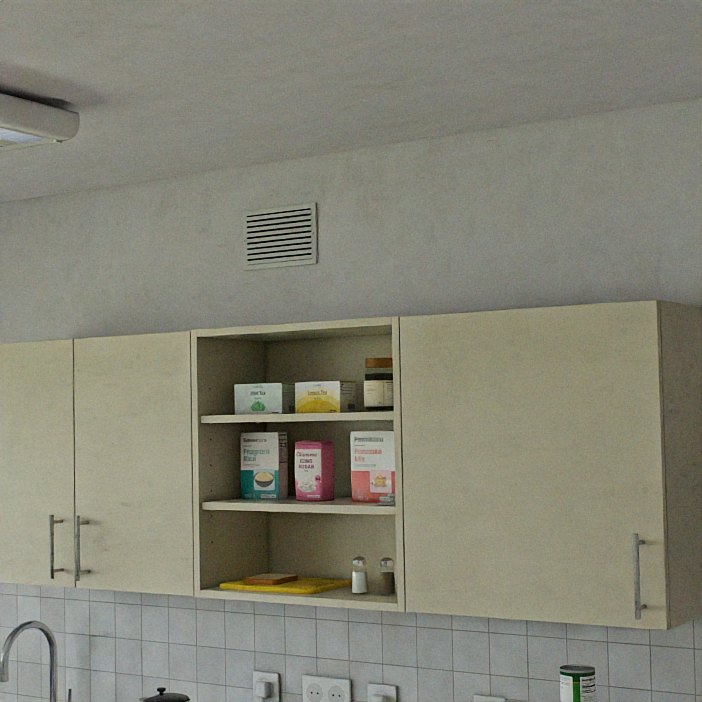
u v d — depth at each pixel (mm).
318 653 3395
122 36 2358
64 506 3465
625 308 2649
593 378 2681
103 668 3792
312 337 3359
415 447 2900
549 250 3093
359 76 2667
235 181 3602
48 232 3980
